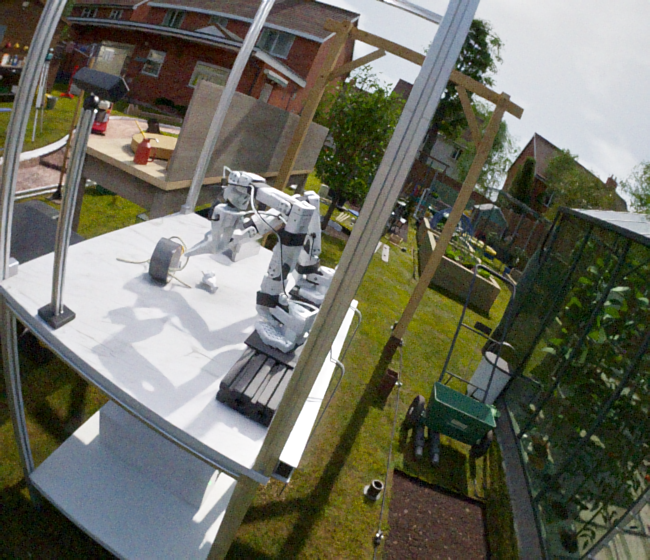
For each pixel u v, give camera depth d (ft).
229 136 6.189
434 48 1.095
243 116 6.299
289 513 4.672
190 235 3.893
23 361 4.477
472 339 13.952
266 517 4.466
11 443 3.304
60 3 1.311
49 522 2.834
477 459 7.334
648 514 7.043
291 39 53.002
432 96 1.148
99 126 19.161
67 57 43.274
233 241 2.923
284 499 4.860
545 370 9.055
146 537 2.813
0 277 1.846
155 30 36.676
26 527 2.575
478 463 7.234
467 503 6.136
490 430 6.894
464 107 8.214
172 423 1.763
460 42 1.069
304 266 3.241
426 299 15.843
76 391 4.683
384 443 6.778
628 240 6.050
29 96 1.504
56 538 2.729
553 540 5.176
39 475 2.663
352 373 8.551
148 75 41.865
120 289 2.518
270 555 3.957
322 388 2.601
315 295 3.342
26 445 2.505
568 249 29.470
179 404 1.895
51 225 4.175
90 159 5.383
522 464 6.918
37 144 12.927
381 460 6.354
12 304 1.856
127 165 5.113
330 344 1.463
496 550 5.092
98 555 2.882
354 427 6.910
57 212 8.635
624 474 4.460
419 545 4.951
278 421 1.614
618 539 5.839
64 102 24.665
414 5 3.278
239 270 3.659
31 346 4.217
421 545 4.960
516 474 6.937
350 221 23.257
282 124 8.285
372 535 4.799
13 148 1.571
